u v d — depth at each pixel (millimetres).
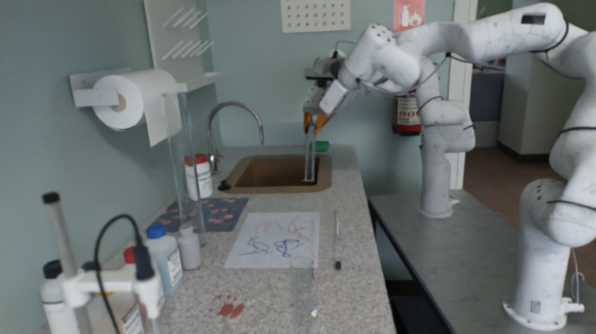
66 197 805
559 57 820
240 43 1786
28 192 705
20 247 684
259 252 942
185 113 862
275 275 847
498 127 4760
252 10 1739
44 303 653
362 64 863
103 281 406
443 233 1274
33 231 715
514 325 862
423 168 1384
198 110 1608
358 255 909
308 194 1284
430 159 1342
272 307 745
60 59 797
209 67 1767
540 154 4135
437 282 1024
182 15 1416
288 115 1874
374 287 790
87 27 888
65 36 813
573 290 967
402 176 1932
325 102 960
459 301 947
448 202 1414
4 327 648
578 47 715
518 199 3285
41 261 732
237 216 1143
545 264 813
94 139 904
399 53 825
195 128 1568
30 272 705
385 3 1696
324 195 1269
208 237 1029
